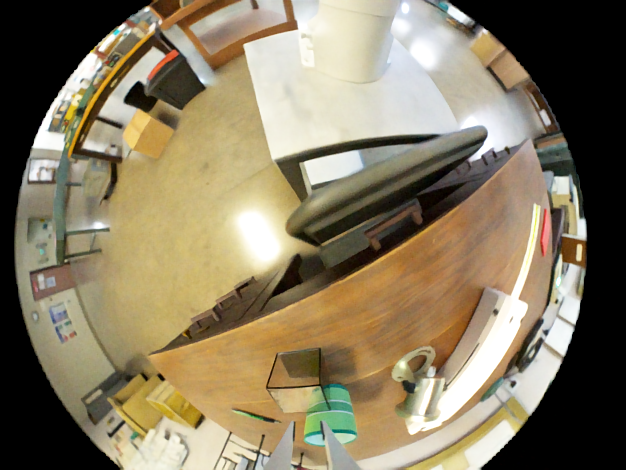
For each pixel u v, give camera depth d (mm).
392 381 234
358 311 220
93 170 736
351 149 247
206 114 941
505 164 149
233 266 1068
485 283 190
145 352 1437
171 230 1091
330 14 66
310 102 204
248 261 1052
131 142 721
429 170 156
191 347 267
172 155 1012
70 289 1655
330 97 200
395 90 183
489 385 215
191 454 448
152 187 1067
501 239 174
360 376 237
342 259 518
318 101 203
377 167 134
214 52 664
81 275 1637
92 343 1759
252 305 380
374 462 294
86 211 1313
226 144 964
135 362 1599
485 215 176
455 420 255
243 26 586
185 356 276
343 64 157
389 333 221
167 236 1103
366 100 194
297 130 214
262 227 1014
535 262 151
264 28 589
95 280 1458
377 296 215
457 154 144
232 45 667
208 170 1000
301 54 178
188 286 1137
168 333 1264
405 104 186
